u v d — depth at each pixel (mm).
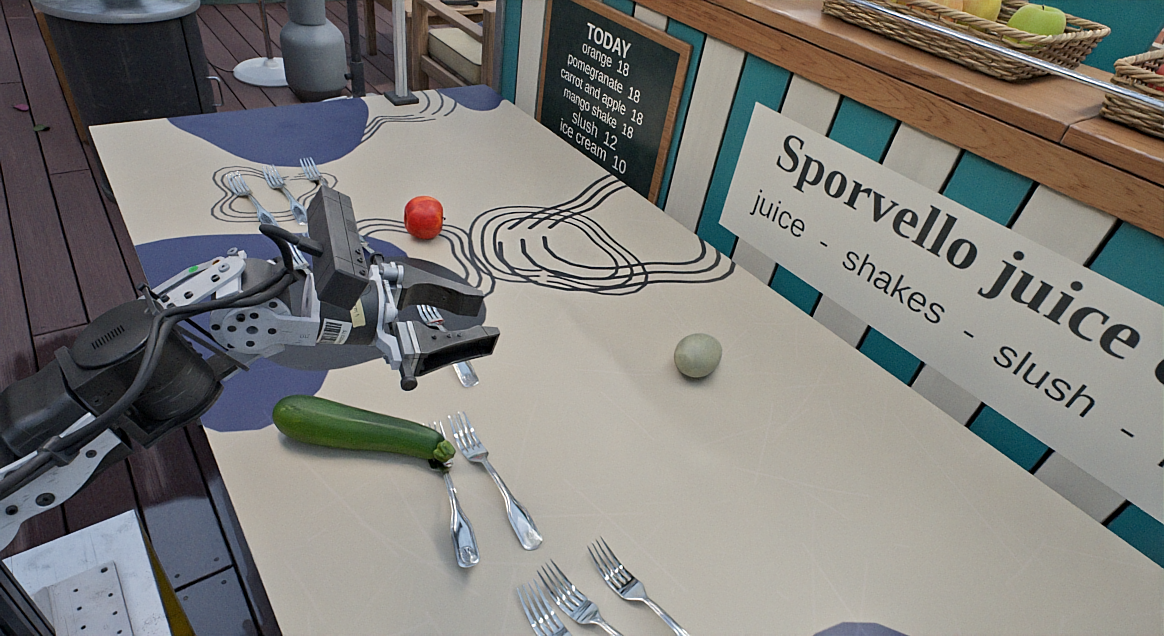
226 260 496
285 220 1066
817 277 1135
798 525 734
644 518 714
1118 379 820
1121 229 774
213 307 456
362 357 848
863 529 741
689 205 1333
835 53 988
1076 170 785
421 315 924
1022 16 943
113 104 2171
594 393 853
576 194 1266
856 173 1021
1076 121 788
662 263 1116
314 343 518
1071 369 860
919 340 1018
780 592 667
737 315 1028
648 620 626
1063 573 731
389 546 649
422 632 589
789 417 866
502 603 620
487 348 597
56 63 2493
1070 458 892
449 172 1267
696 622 630
